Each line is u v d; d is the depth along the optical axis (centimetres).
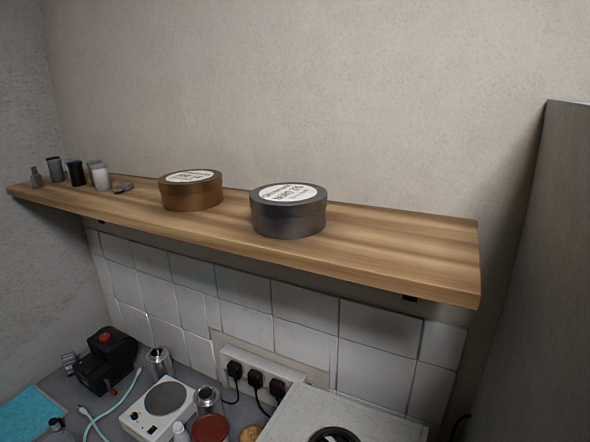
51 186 71.6
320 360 68.1
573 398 17.3
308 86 50.3
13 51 72.7
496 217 43.7
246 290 71.6
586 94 33.9
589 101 33.9
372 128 47.8
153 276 87.7
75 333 100.0
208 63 57.5
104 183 65.6
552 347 23.5
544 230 31.7
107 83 72.1
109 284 102.0
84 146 84.6
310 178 55.5
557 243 27.1
